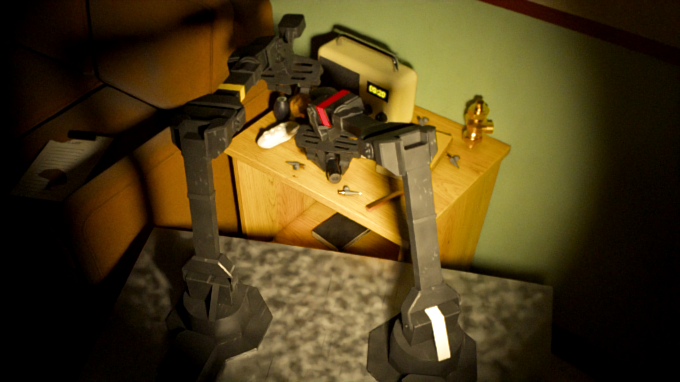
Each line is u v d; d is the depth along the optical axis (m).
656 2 0.974
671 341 1.411
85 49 1.962
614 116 1.163
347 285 1.287
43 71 2.113
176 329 1.273
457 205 1.378
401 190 1.333
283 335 1.240
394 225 1.293
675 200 1.183
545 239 1.498
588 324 1.574
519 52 1.219
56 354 1.969
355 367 1.178
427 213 0.958
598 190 1.299
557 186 1.371
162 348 1.263
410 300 1.035
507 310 1.201
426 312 1.052
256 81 1.071
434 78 1.416
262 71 1.106
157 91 1.757
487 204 1.537
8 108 2.022
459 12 1.253
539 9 1.128
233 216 1.810
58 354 1.968
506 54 1.243
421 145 0.904
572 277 1.513
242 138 1.517
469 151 1.390
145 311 1.322
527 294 1.215
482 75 1.319
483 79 1.324
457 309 1.049
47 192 1.729
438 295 1.026
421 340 1.084
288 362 1.205
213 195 1.020
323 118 1.167
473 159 1.374
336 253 1.338
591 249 1.415
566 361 1.708
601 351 1.598
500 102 1.333
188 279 1.169
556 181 1.364
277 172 1.431
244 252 1.375
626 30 1.040
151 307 1.325
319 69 1.205
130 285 1.368
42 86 2.053
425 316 1.050
